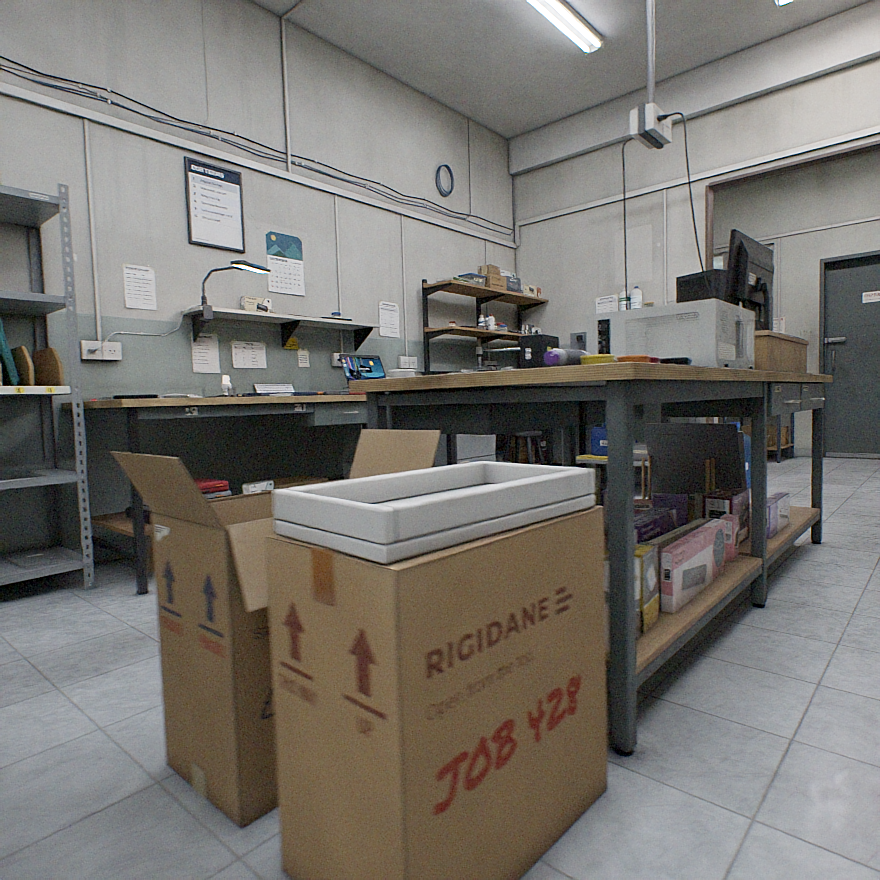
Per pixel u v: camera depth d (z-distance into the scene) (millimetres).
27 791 1127
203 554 1032
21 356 2302
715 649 1657
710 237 4276
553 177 5039
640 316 1685
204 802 1080
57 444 2663
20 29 2532
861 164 5806
